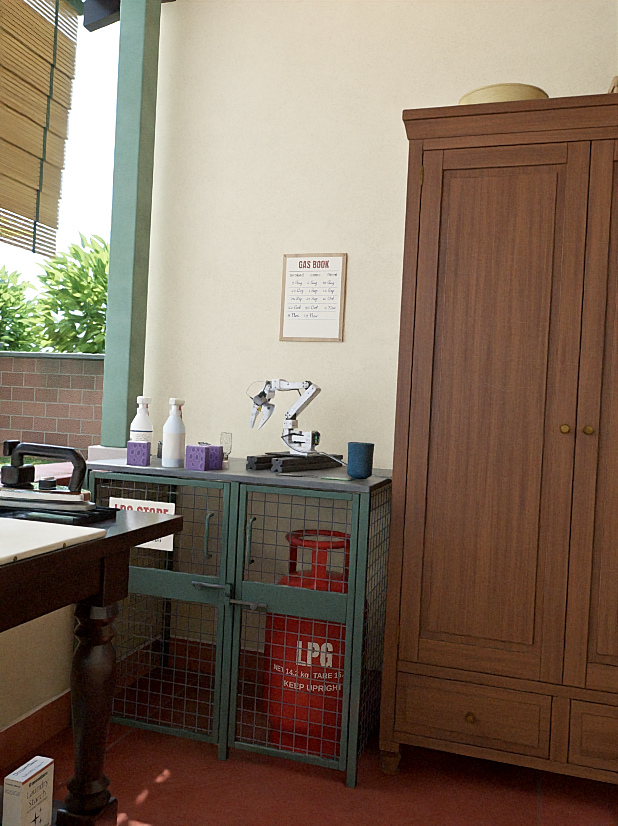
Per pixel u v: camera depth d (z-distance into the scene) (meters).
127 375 2.595
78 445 10.598
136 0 2.590
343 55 2.565
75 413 10.616
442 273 1.970
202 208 2.732
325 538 2.578
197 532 2.733
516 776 2.037
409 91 2.493
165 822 1.733
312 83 2.600
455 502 1.950
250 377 2.669
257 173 2.664
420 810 1.839
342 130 2.565
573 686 1.856
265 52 2.657
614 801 1.929
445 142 1.960
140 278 2.634
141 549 2.602
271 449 2.643
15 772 1.310
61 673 2.183
